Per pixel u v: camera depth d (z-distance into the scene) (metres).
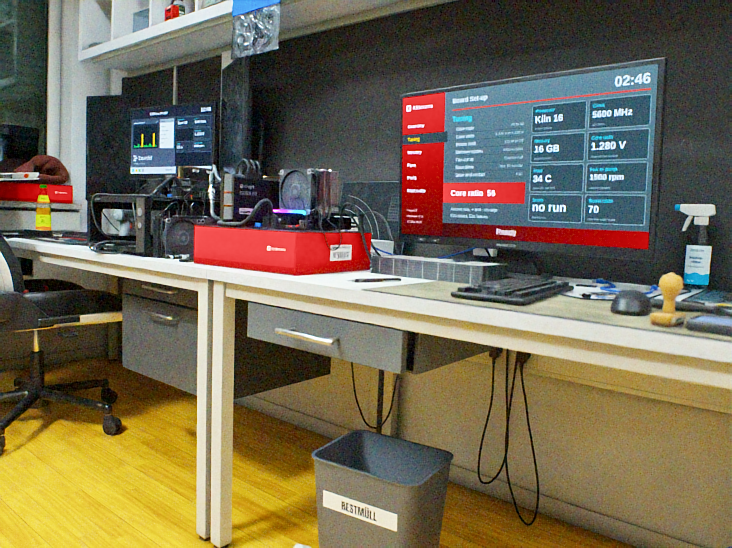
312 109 2.288
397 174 2.041
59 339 3.213
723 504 1.445
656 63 1.210
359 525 1.298
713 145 1.423
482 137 1.516
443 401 1.968
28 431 2.213
